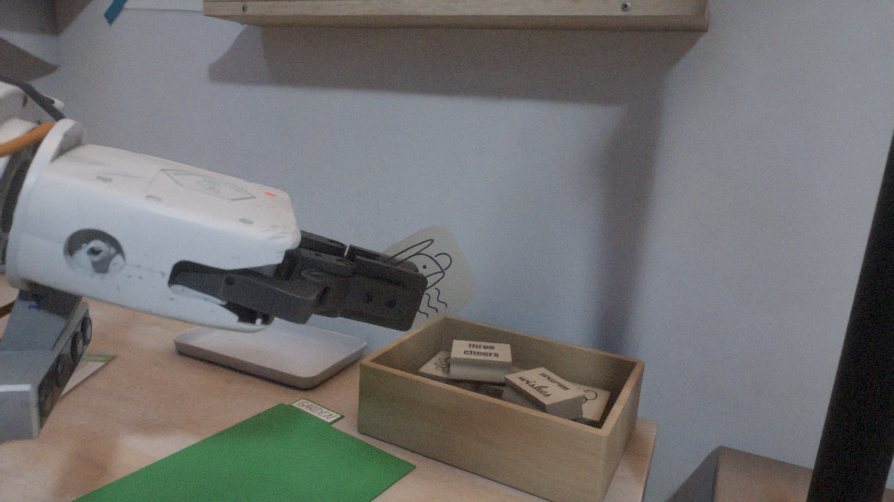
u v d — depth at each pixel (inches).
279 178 25.24
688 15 15.18
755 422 19.24
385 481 15.97
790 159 17.40
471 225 22.01
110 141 29.06
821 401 18.32
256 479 15.71
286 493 15.24
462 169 21.72
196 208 9.30
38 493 14.75
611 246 20.04
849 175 16.88
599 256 20.27
